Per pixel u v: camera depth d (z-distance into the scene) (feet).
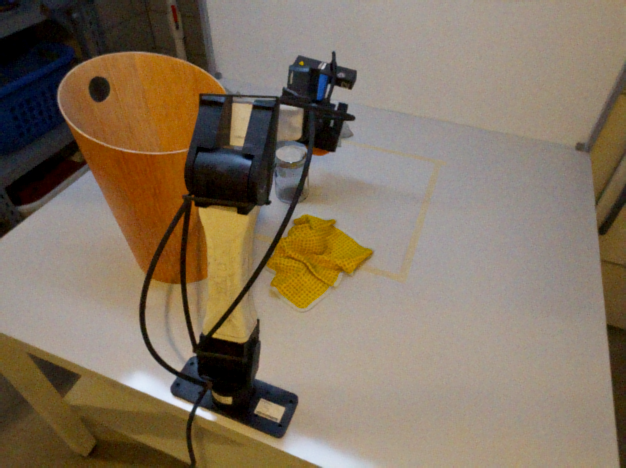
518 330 2.697
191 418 2.097
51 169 6.659
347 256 3.090
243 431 2.240
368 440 2.217
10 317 2.712
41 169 6.629
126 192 2.348
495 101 4.171
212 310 1.983
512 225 3.375
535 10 3.596
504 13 3.688
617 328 5.743
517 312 2.793
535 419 2.306
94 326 2.674
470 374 2.483
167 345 2.588
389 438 2.226
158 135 2.976
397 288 2.918
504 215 3.457
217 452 3.837
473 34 3.874
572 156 4.058
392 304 2.824
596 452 2.192
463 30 3.883
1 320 2.695
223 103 1.739
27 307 2.767
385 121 4.459
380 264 3.069
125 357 2.528
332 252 3.125
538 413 2.329
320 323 2.713
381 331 2.678
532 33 3.707
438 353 2.576
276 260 2.892
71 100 2.402
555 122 4.096
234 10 4.536
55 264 3.026
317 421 2.282
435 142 4.194
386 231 3.308
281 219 3.386
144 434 3.937
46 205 3.463
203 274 2.913
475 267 3.062
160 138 2.993
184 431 3.961
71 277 2.946
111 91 2.658
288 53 4.623
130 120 2.822
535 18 3.631
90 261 3.050
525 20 3.666
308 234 2.971
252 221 1.842
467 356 2.565
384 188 3.679
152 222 2.497
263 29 4.554
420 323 2.724
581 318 2.768
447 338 2.649
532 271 3.043
